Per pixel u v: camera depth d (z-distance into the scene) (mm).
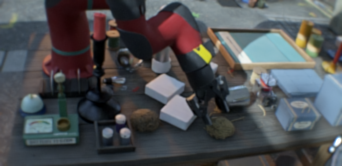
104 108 943
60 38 1019
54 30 1003
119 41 1285
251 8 4194
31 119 860
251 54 1365
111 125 929
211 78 891
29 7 3405
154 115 975
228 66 1297
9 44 2730
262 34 1551
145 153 870
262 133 995
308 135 1012
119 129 899
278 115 1062
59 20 963
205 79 882
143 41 750
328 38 3812
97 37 830
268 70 1316
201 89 908
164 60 1167
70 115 898
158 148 891
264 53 1391
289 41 1537
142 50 769
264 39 1508
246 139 964
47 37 1303
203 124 996
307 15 4356
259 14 4059
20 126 878
